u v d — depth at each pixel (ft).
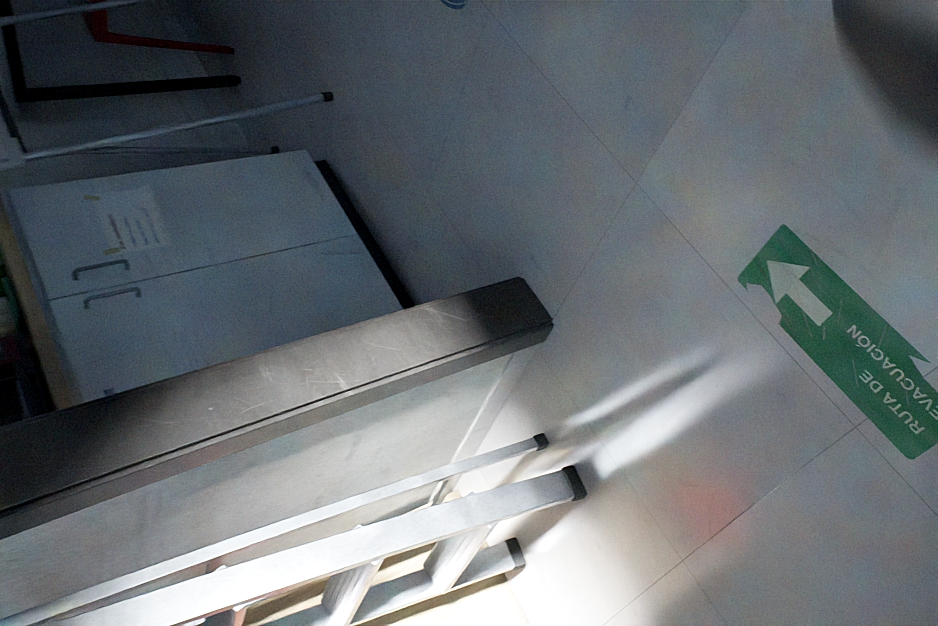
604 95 4.626
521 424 6.211
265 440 4.545
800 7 3.543
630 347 4.941
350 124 7.505
